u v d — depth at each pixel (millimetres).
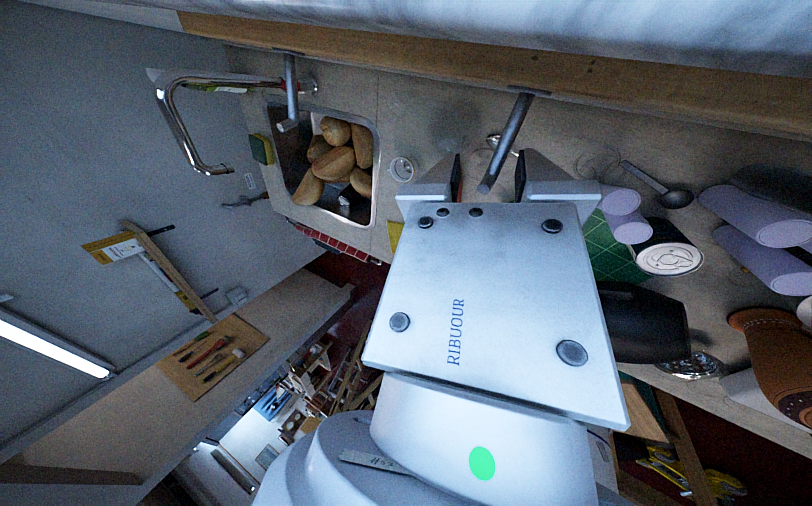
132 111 707
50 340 740
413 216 92
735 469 1655
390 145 538
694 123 306
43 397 813
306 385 4276
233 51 601
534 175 100
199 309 1047
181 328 1139
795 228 228
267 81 456
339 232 830
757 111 71
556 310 59
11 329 642
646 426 677
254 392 1993
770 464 1502
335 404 2268
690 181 338
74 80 601
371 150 657
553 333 56
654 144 335
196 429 1569
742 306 392
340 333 4012
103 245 717
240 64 614
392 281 76
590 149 372
